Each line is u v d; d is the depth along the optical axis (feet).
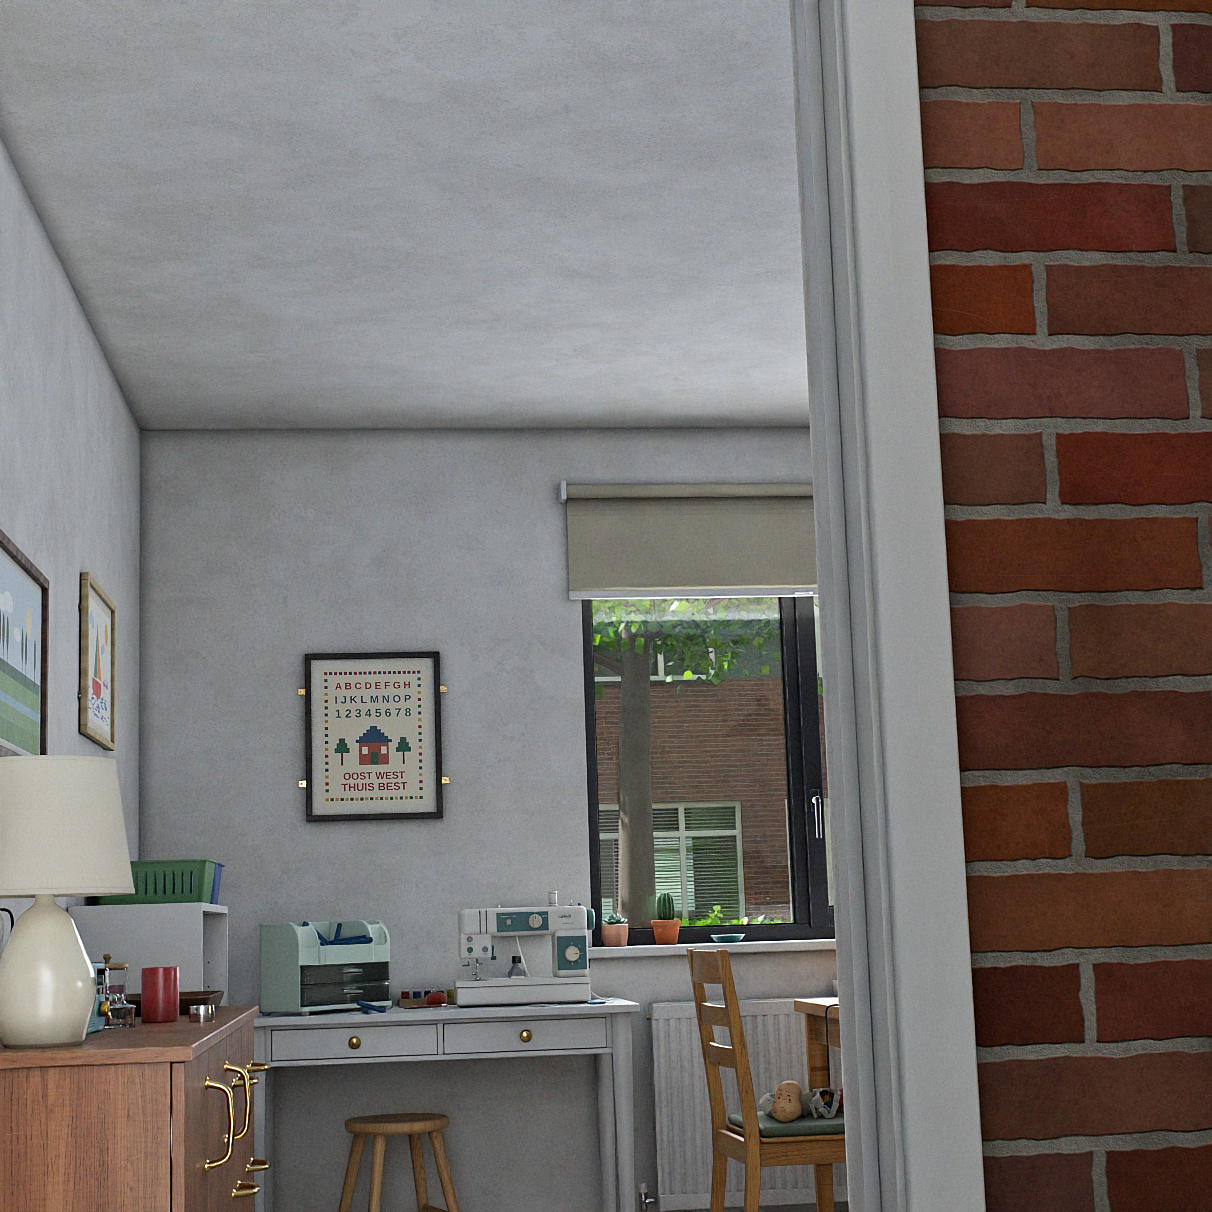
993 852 4.507
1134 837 4.549
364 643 20.082
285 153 13.130
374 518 20.292
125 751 18.565
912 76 4.733
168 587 19.948
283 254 15.077
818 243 4.843
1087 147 4.805
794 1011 19.665
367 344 17.457
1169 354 4.744
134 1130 9.183
